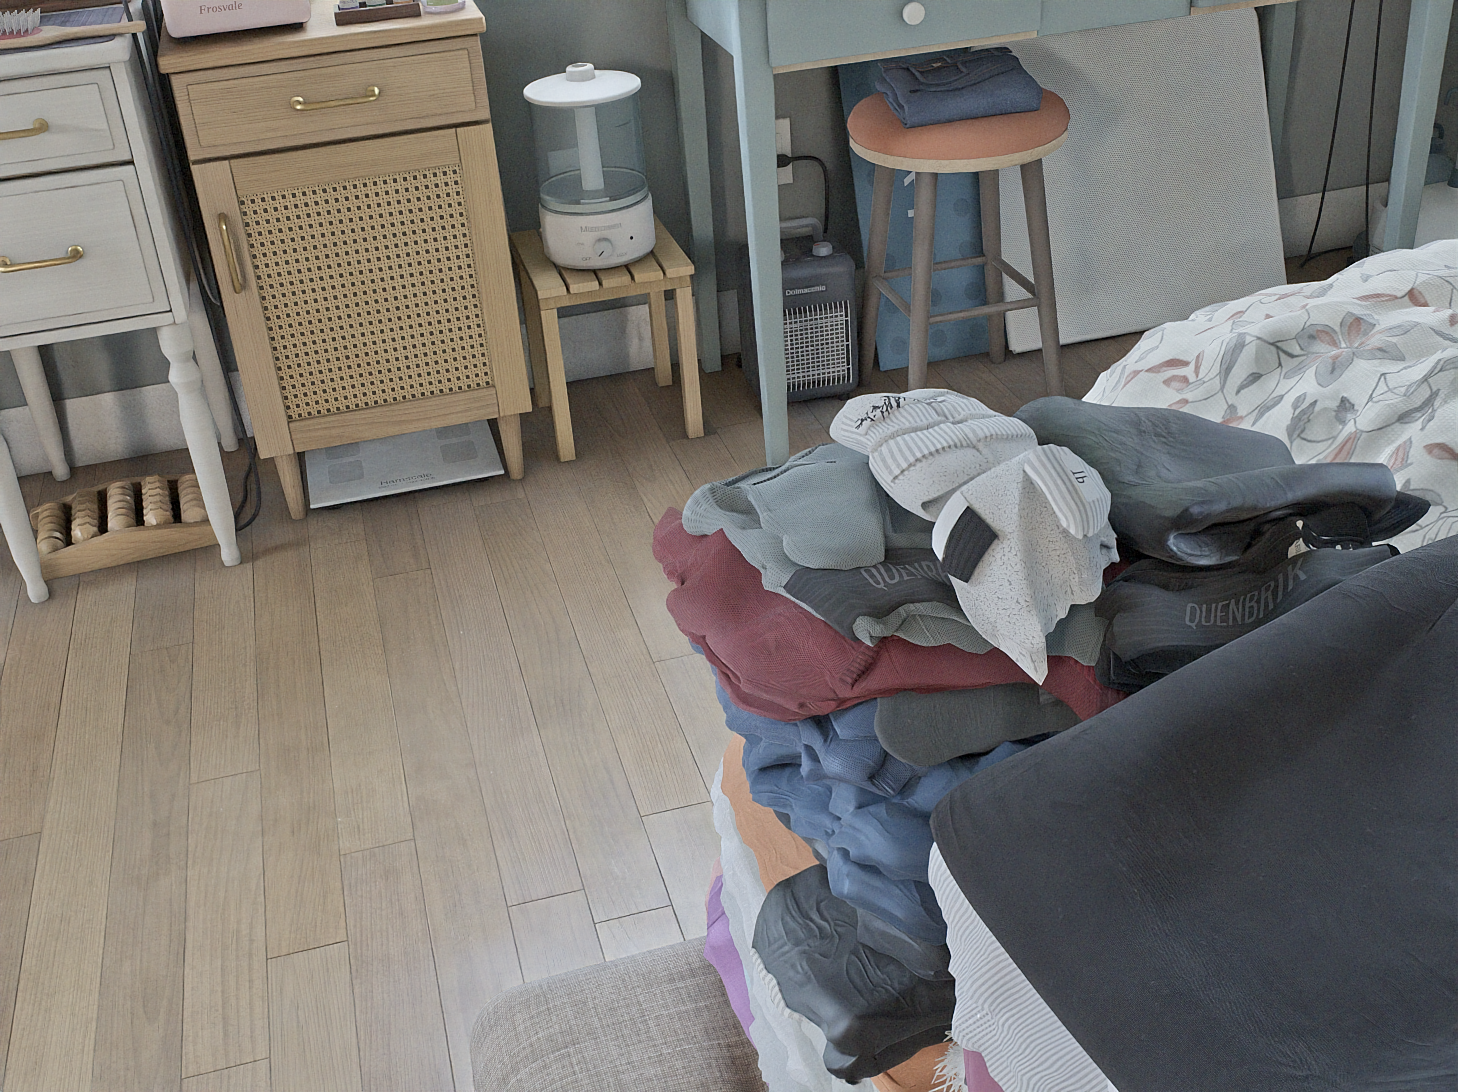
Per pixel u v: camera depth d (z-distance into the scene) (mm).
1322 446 1094
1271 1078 430
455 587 2314
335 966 1674
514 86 2659
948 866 541
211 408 2715
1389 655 540
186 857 1841
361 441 2696
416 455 2636
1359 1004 450
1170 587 718
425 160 2272
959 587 690
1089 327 2871
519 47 2632
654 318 2798
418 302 2371
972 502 698
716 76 2739
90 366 2688
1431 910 468
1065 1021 483
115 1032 1615
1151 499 731
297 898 1767
